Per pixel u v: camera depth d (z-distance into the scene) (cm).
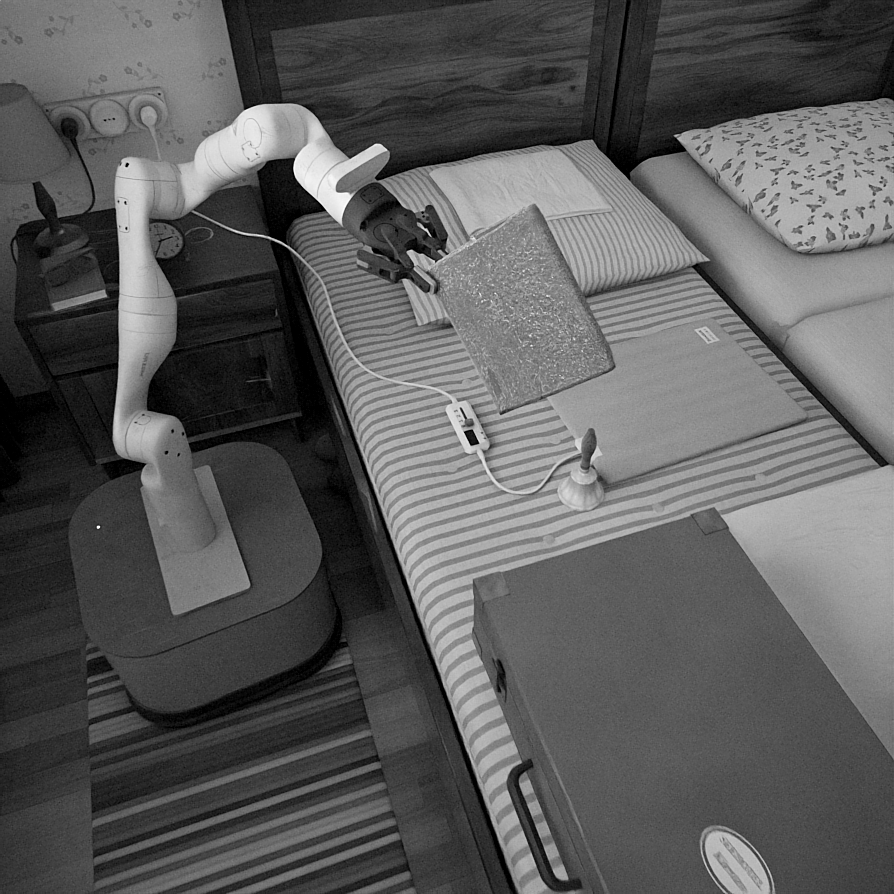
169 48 177.6
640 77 214.8
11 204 189.9
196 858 148.7
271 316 186.2
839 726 95.2
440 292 101.3
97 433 193.4
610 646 102.7
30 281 175.8
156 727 165.8
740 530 134.7
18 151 162.1
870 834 87.0
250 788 157.2
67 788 158.1
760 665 100.7
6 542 199.2
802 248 181.4
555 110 212.9
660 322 174.1
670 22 206.0
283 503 167.8
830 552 131.7
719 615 105.6
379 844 150.0
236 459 176.4
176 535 154.0
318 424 226.2
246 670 161.4
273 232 210.9
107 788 157.5
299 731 165.0
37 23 166.2
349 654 177.1
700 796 89.9
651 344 166.1
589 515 138.2
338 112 194.1
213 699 163.3
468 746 115.9
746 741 94.1
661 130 228.4
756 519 136.2
